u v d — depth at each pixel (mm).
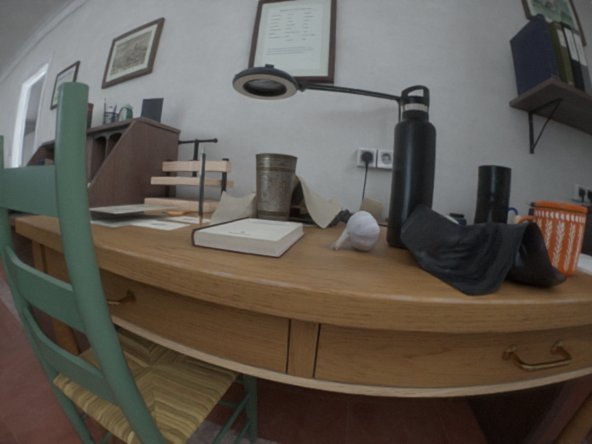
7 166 1546
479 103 720
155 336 289
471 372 208
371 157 788
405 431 656
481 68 694
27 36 1177
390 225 371
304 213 754
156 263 222
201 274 212
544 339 184
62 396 293
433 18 704
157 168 855
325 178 878
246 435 643
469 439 551
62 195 138
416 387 226
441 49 721
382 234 505
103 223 375
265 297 201
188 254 251
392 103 795
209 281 211
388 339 224
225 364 268
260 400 824
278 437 649
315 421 733
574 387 305
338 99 833
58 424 417
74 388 288
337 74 821
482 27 658
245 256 267
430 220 259
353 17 774
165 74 967
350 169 856
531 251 178
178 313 273
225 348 264
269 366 255
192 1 897
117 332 511
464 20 673
